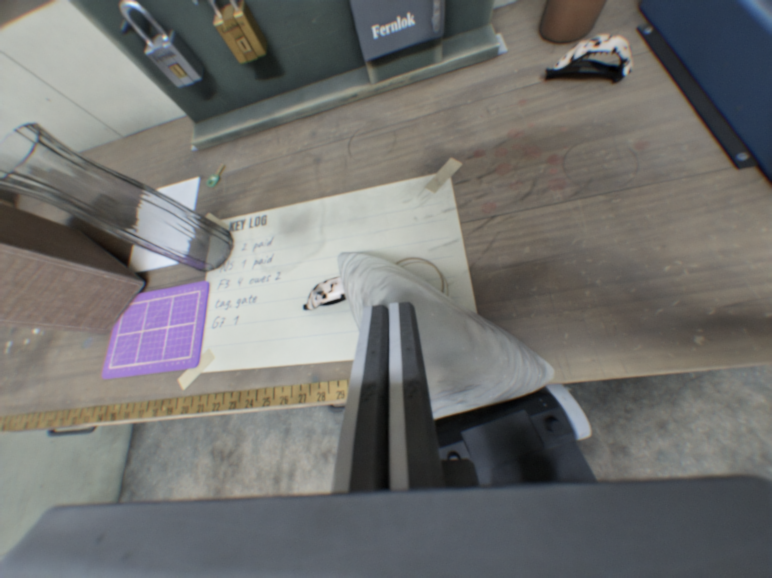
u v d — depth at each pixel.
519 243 0.296
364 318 0.083
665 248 0.261
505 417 0.855
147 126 0.555
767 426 0.844
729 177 0.267
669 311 0.244
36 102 0.487
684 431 0.886
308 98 0.433
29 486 1.017
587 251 0.277
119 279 0.374
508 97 0.362
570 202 0.297
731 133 0.277
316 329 0.320
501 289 0.285
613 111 0.320
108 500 1.236
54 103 0.492
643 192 0.282
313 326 0.322
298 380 0.305
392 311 0.085
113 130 0.555
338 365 0.300
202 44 0.376
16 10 0.371
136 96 0.496
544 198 0.305
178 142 0.510
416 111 0.393
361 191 0.370
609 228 0.279
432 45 0.365
